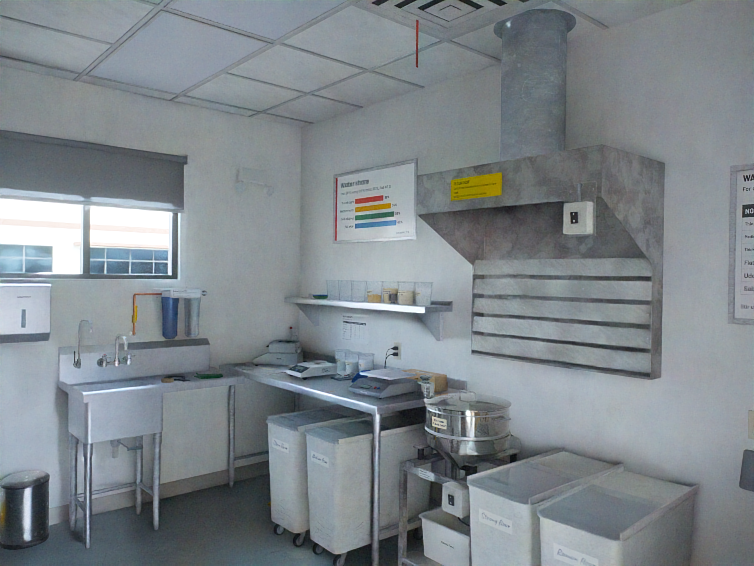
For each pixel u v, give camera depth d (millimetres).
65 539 3470
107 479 3894
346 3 2600
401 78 3609
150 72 3534
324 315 4581
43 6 2693
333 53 3217
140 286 4015
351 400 3190
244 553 3325
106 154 3851
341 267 4422
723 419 2462
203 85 3792
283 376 3902
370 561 3250
